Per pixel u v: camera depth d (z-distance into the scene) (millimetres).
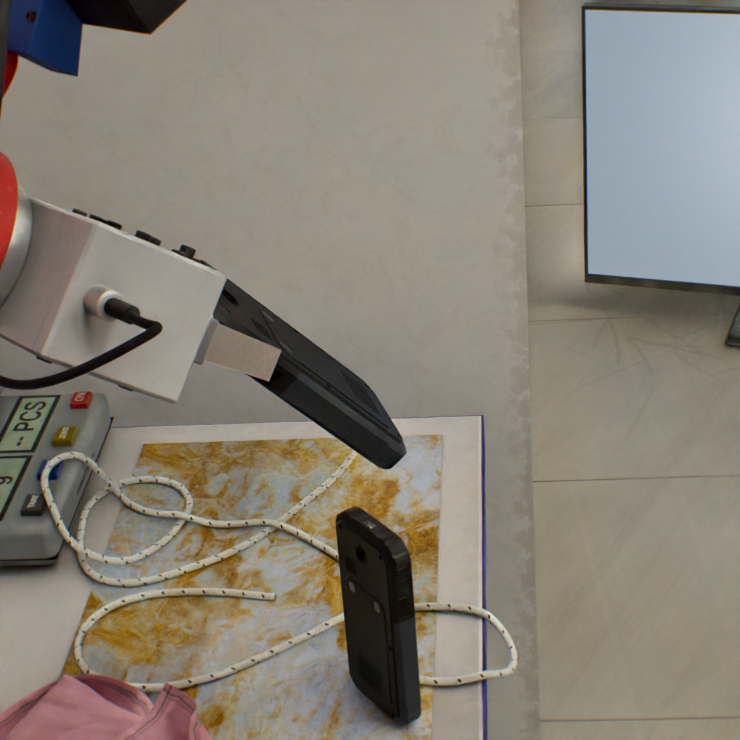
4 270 594
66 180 1304
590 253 3199
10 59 615
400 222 1305
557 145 4122
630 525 2568
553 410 2912
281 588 1112
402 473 1236
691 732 2127
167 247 1326
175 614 1094
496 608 1468
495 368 1360
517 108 1258
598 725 2151
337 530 957
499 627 1062
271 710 998
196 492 1231
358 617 968
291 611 1088
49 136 1288
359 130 1272
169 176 1298
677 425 2835
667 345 3106
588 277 3222
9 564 1147
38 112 1280
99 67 1261
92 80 1266
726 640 2293
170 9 572
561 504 2636
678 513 2589
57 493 1170
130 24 573
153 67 1258
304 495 1217
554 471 2728
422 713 986
